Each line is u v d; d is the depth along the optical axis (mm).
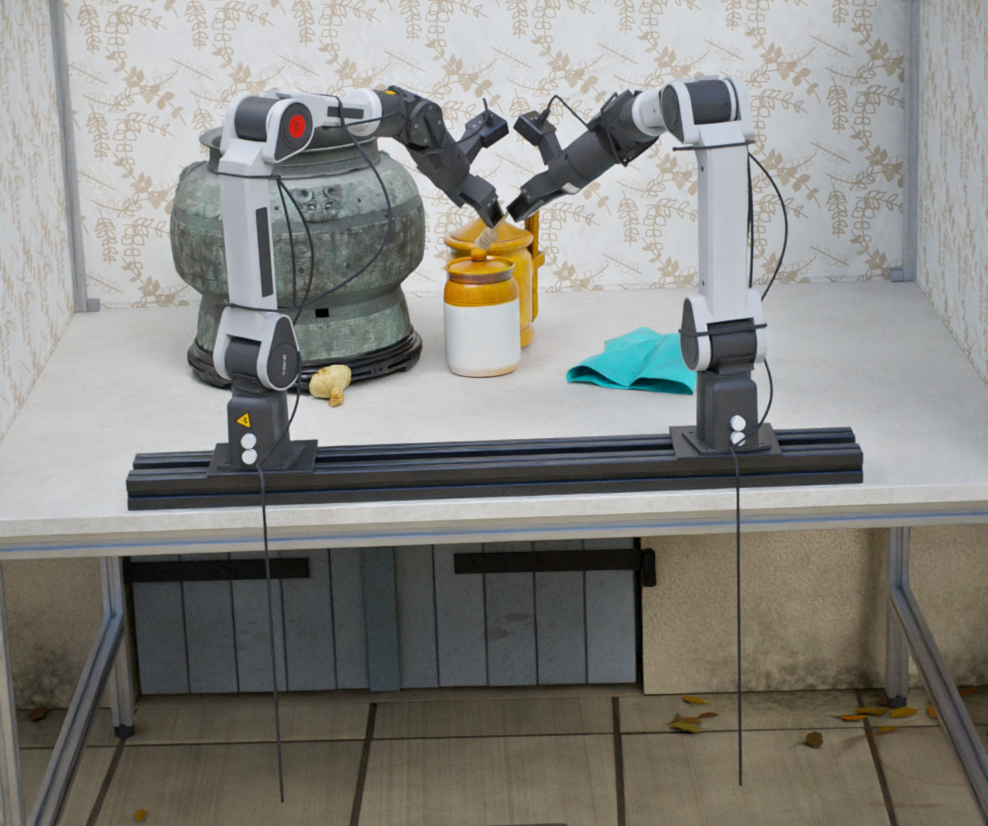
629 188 4111
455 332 3689
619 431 3434
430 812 4013
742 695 4404
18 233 3671
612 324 3955
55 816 3556
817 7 4033
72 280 4123
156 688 4438
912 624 4093
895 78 4066
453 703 4414
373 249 3607
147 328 4029
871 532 4330
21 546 3208
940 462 3263
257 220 3120
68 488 3286
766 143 4093
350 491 3187
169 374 3775
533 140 3454
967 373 3636
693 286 4158
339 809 4035
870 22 4041
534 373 3712
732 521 3209
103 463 3380
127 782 4159
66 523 3182
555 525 3208
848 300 4042
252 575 4371
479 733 4293
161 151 4085
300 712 4399
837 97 4074
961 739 3672
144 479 3180
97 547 3203
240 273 3145
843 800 4001
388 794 4080
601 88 4065
